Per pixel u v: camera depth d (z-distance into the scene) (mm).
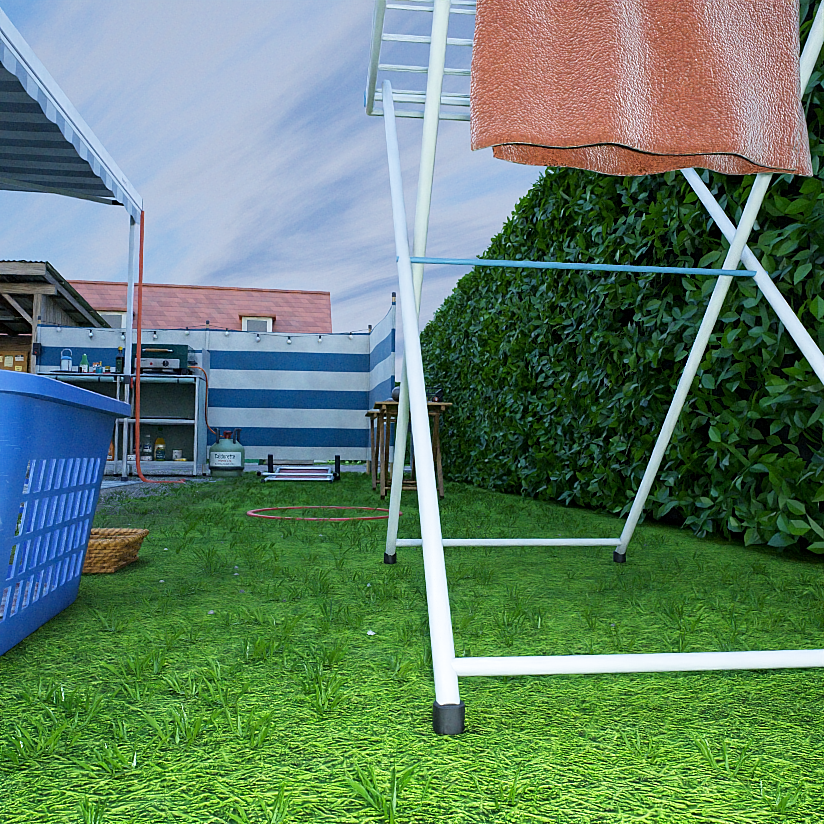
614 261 2546
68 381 6200
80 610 941
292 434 6657
